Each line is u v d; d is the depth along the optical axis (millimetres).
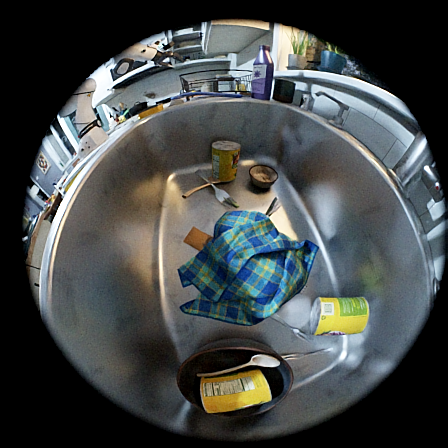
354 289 158
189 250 257
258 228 221
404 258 59
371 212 121
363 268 142
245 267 182
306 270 233
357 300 125
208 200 318
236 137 314
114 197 135
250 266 183
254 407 59
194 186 343
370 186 112
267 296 185
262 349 115
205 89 858
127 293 126
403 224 62
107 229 117
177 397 68
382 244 103
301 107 203
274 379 109
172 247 259
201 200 318
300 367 132
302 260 245
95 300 67
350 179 149
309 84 168
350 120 139
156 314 171
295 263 204
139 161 204
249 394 69
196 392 82
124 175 158
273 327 187
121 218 150
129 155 165
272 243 198
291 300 211
